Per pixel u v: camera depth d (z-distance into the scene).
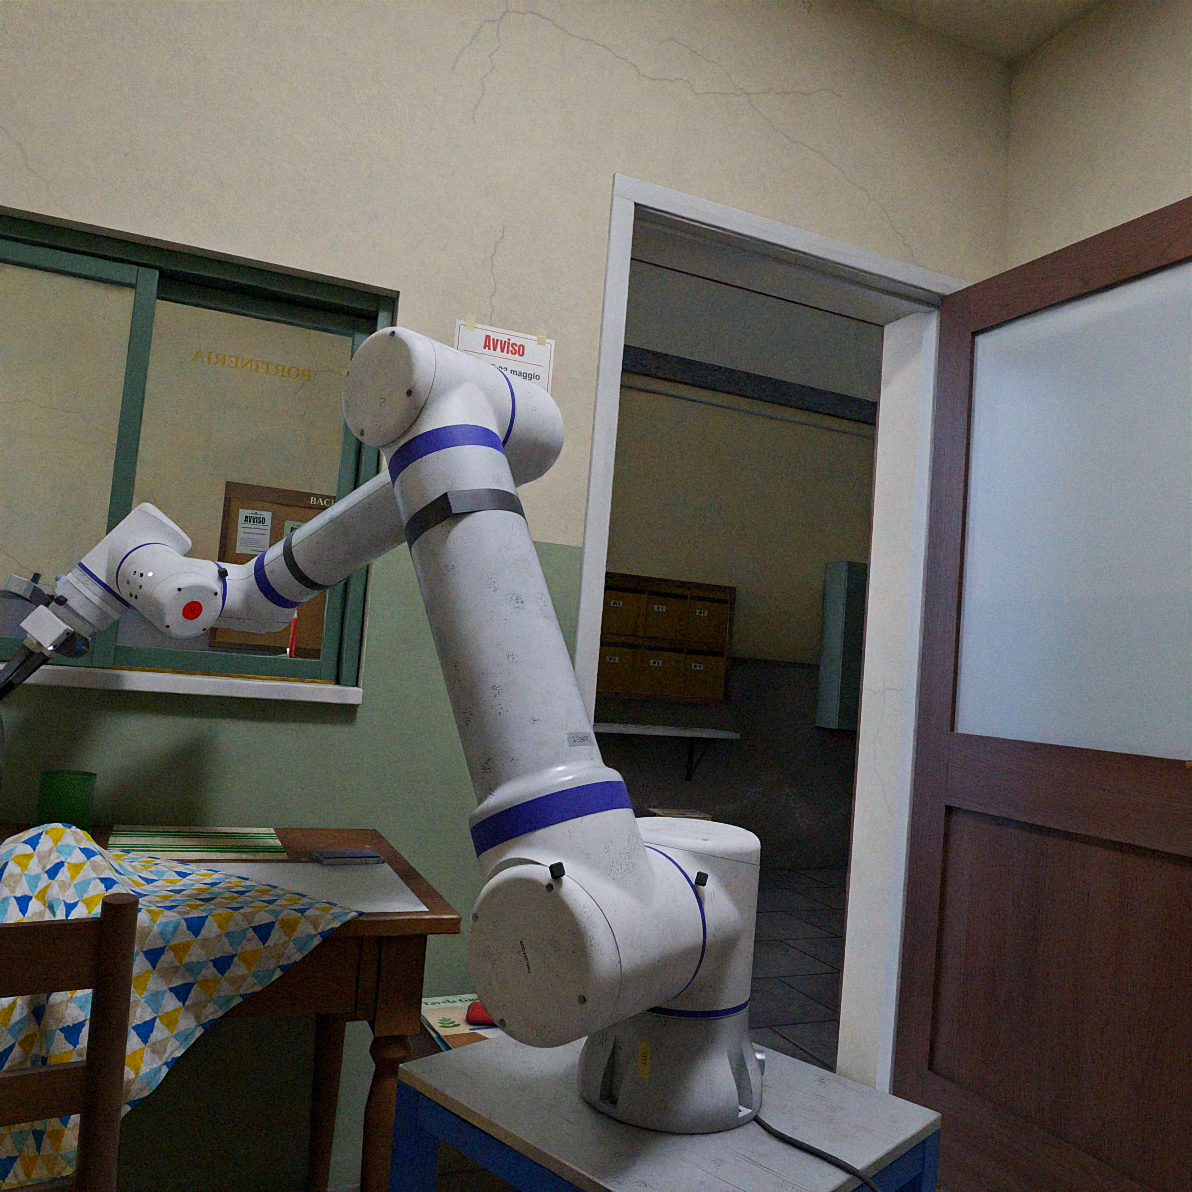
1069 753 1.931
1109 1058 1.793
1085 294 2.013
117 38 1.662
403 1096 1.027
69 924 0.770
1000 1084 2.009
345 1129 1.770
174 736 1.674
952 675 2.236
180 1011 1.107
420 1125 1.006
